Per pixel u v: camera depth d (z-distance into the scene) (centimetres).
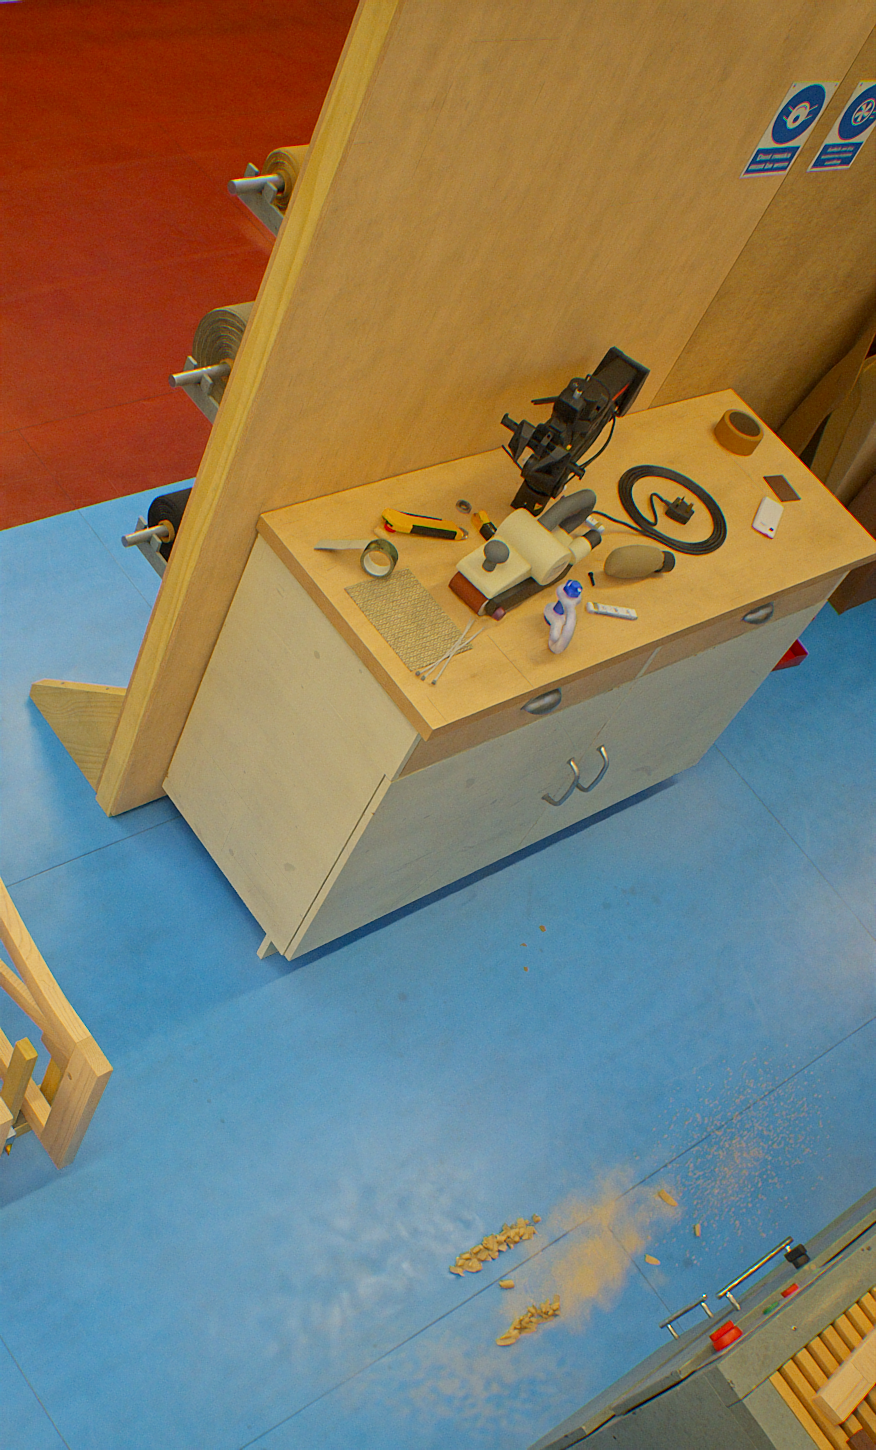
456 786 296.3
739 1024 363.0
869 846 408.2
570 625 268.7
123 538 314.3
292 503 276.6
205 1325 288.6
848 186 292.7
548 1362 304.3
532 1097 335.7
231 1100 314.7
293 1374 288.5
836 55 250.6
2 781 338.8
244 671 297.5
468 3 193.9
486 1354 301.5
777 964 376.3
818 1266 239.5
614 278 274.1
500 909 359.9
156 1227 296.0
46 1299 282.6
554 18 205.4
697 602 295.6
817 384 357.9
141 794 339.0
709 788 401.1
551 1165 328.2
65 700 339.4
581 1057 344.9
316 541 273.2
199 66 522.3
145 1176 300.8
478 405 285.0
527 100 218.0
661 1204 330.9
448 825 313.2
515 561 271.1
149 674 304.5
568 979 355.1
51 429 400.8
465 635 271.6
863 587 455.8
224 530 271.0
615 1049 348.7
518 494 292.1
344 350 246.5
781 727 422.3
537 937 358.8
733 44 232.6
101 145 478.1
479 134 218.9
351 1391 289.9
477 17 197.2
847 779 419.5
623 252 268.3
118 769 329.5
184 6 544.3
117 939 326.5
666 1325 288.8
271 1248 300.5
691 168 257.1
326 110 207.1
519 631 276.2
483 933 354.9
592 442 285.3
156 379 423.0
